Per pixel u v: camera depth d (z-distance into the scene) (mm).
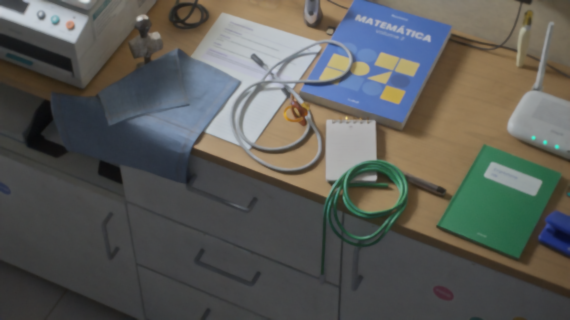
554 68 2347
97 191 2537
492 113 2294
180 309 2717
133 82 2333
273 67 2361
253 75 2365
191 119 2287
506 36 2409
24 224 2777
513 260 2074
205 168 2284
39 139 2622
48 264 2862
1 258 2956
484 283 2135
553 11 2311
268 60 2391
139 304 2791
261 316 2576
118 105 2307
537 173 2187
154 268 2641
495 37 2424
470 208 2138
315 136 2263
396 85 2311
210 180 2305
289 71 2370
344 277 2325
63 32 2260
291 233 2303
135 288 2746
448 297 2213
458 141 2250
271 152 2239
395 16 2431
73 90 2348
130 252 2641
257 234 2360
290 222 2279
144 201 2467
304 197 2200
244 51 2408
